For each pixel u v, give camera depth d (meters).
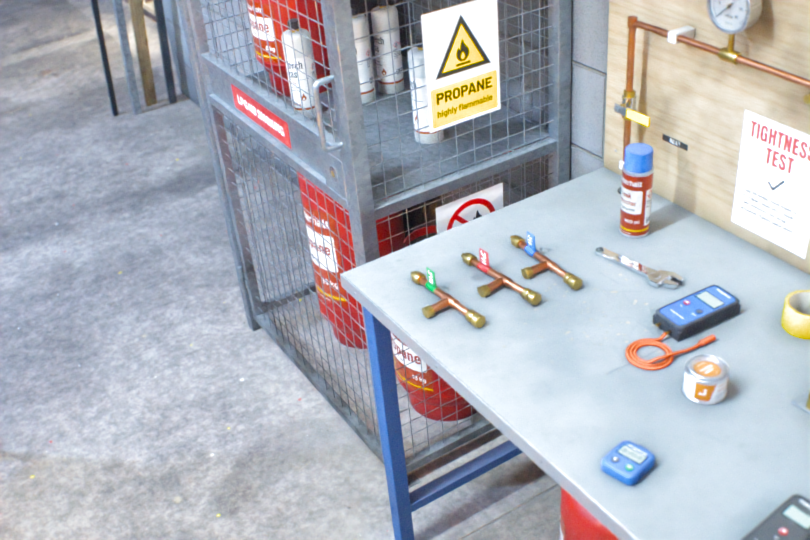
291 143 2.342
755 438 1.448
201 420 2.923
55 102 5.307
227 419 2.918
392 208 2.125
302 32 2.409
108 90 4.921
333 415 2.895
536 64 2.343
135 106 4.992
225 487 2.673
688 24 1.828
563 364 1.638
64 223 4.076
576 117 2.286
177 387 3.068
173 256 3.763
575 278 1.807
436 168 2.229
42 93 5.452
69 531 2.572
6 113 5.241
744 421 1.481
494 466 2.445
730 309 1.693
